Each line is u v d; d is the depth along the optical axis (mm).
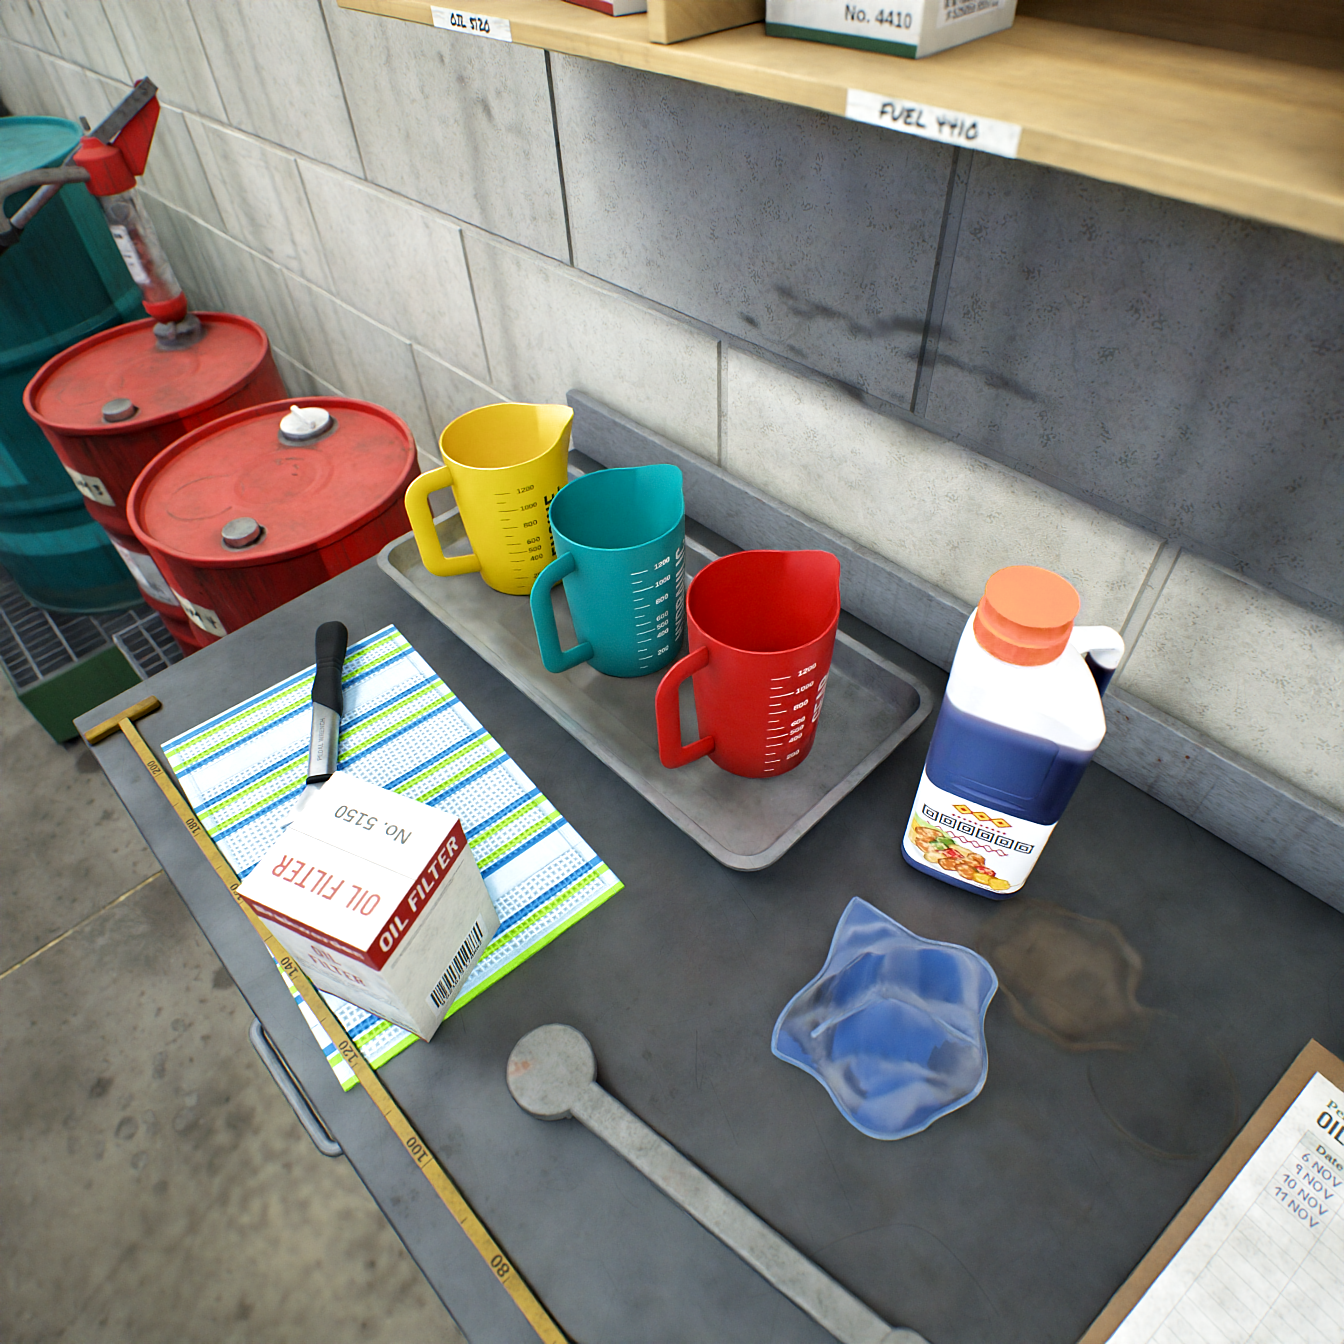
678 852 713
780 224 717
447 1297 509
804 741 735
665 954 654
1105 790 740
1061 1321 491
